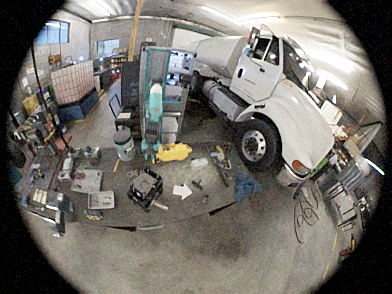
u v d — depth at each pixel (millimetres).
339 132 3591
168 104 1105
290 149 1210
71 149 561
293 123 1225
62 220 215
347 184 1896
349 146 2519
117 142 651
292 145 1191
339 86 2459
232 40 1990
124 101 1768
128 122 1604
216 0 1932
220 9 2586
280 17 1521
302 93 1138
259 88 1746
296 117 1260
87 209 409
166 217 586
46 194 248
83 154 673
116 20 2965
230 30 4849
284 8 985
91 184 541
